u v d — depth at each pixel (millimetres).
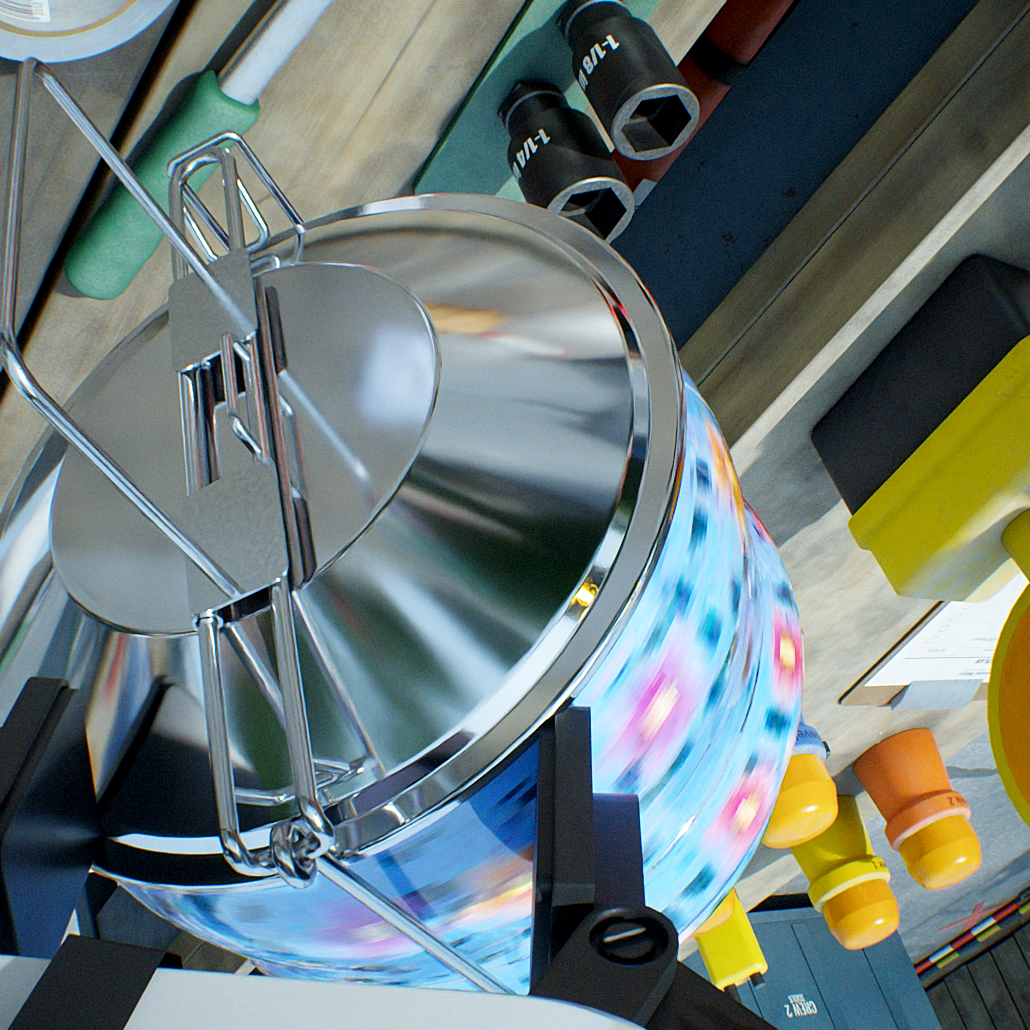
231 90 623
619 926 171
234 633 211
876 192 749
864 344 862
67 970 138
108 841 220
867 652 1211
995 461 795
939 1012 6318
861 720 1327
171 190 273
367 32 651
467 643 206
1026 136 680
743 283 821
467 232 255
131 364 255
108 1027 131
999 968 6104
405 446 216
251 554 209
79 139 646
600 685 214
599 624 207
